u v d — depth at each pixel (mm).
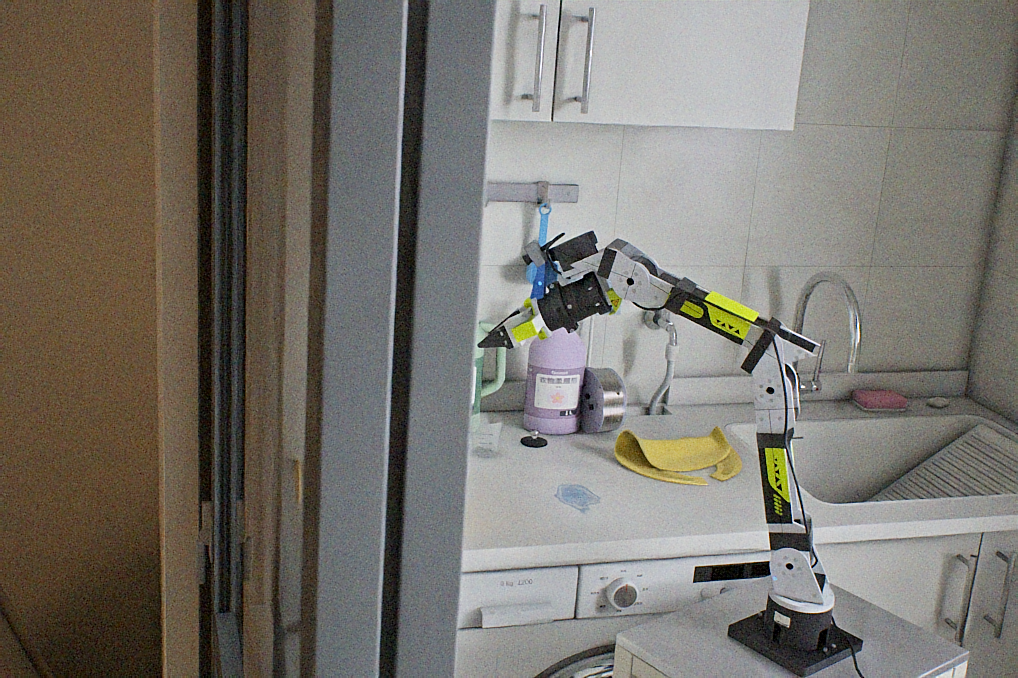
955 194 2676
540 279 1799
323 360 540
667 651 1774
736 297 2602
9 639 2075
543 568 2015
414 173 546
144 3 2120
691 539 1998
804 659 1749
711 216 2531
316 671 583
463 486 590
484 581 1985
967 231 2712
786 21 2107
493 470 2205
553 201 2417
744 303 2611
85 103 2141
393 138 520
